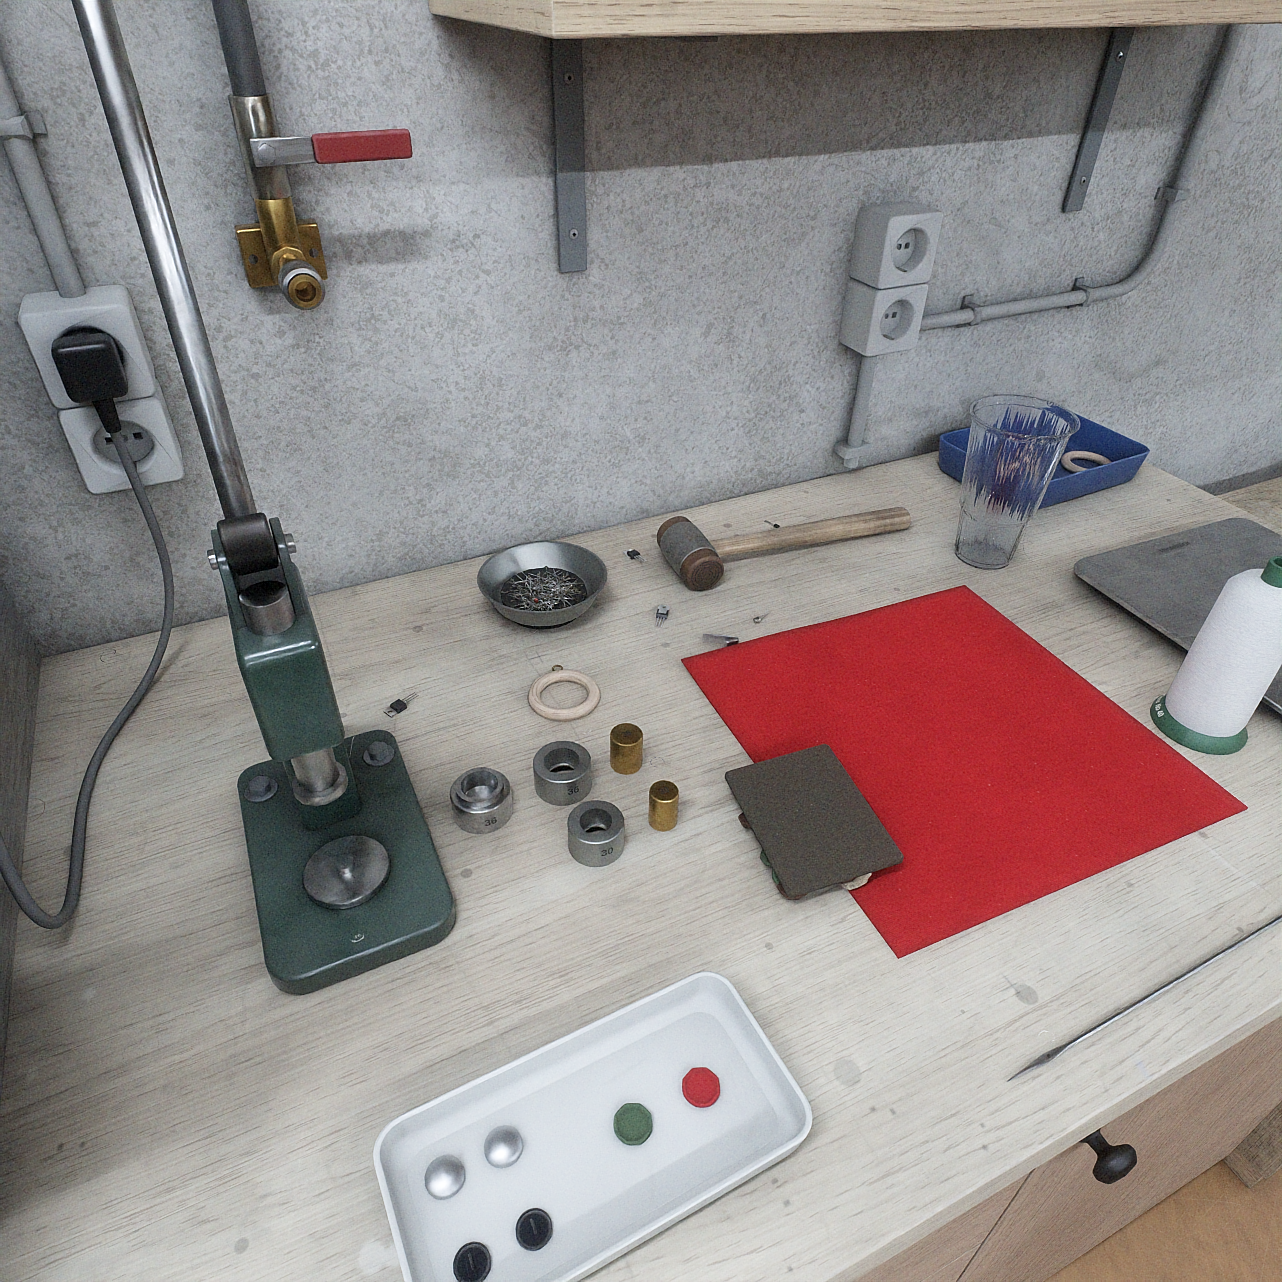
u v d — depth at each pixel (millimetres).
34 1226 412
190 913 546
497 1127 441
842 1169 435
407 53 617
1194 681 654
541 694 711
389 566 839
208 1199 421
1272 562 601
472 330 747
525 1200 419
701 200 770
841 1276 408
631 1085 462
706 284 817
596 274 766
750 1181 430
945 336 980
